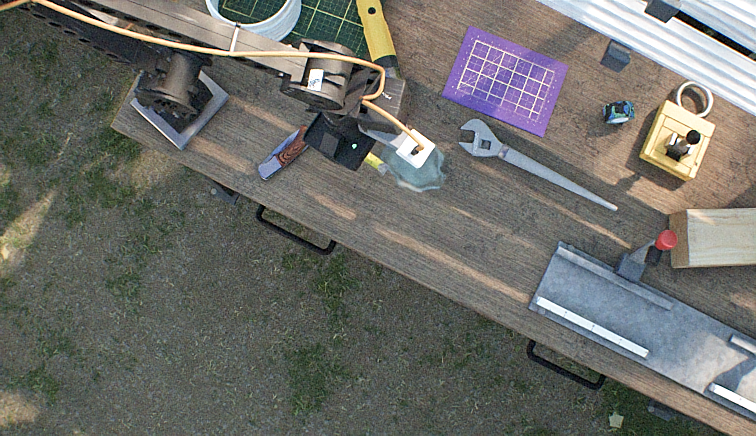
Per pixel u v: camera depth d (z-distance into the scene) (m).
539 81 1.415
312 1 1.429
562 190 1.396
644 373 1.361
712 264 1.297
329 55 0.973
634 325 1.363
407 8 1.431
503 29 1.428
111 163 2.204
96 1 0.902
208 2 1.324
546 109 1.409
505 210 1.392
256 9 1.427
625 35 1.116
